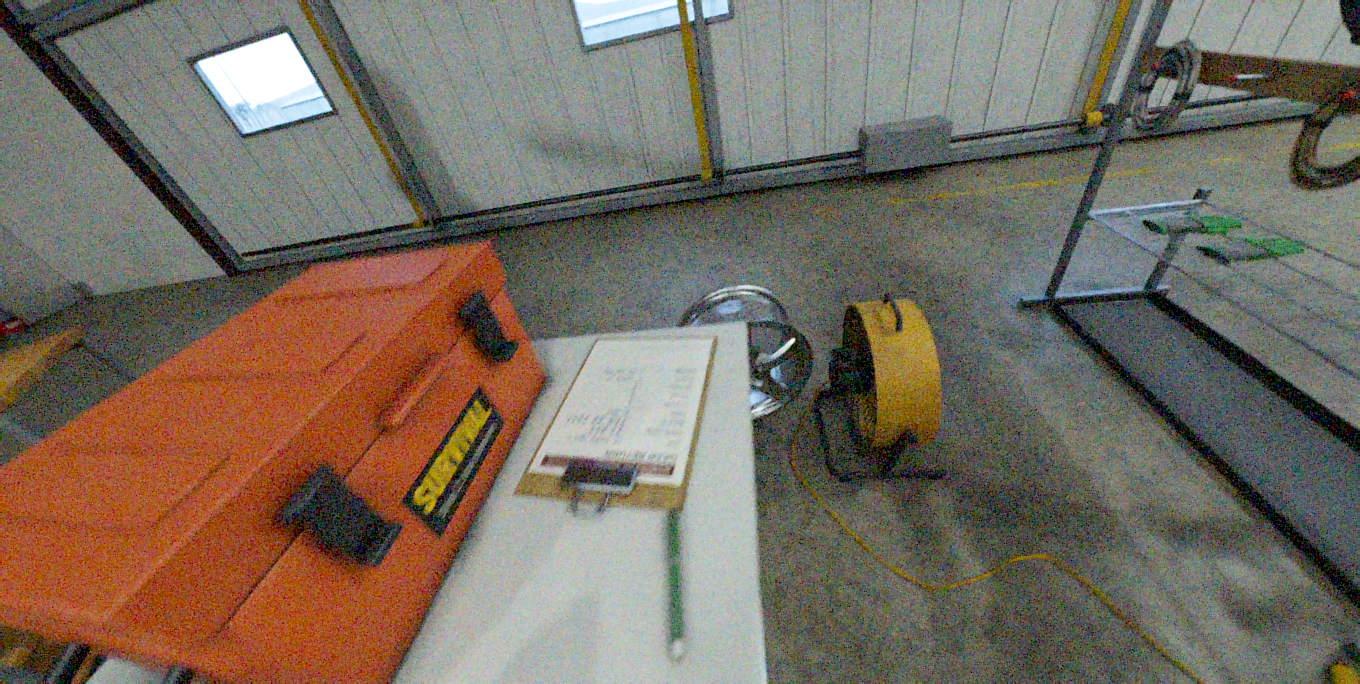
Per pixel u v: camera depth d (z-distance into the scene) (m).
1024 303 1.924
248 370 0.417
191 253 4.872
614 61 3.261
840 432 1.600
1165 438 1.330
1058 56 2.929
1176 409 1.394
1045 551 1.153
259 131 3.876
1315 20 2.644
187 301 4.479
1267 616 0.952
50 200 4.606
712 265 2.817
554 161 3.798
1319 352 0.970
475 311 0.523
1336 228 1.947
